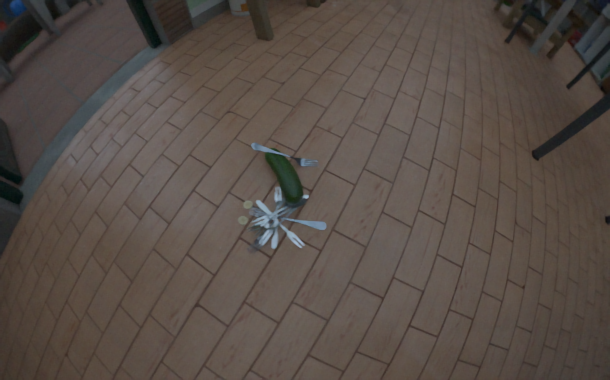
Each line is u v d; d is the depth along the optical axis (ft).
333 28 2.602
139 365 1.006
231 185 1.605
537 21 2.806
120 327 1.109
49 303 1.079
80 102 2.119
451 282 1.294
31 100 2.327
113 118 1.938
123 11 3.589
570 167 1.751
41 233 1.348
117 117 1.937
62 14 5.168
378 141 1.785
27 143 1.862
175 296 1.251
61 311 1.077
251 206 1.520
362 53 2.344
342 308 1.253
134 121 1.899
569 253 1.291
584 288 1.099
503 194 1.584
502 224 1.464
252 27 2.614
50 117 2.045
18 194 1.422
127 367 0.983
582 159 1.830
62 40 3.463
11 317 0.909
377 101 1.988
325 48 2.363
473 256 1.365
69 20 4.394
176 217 1.489
